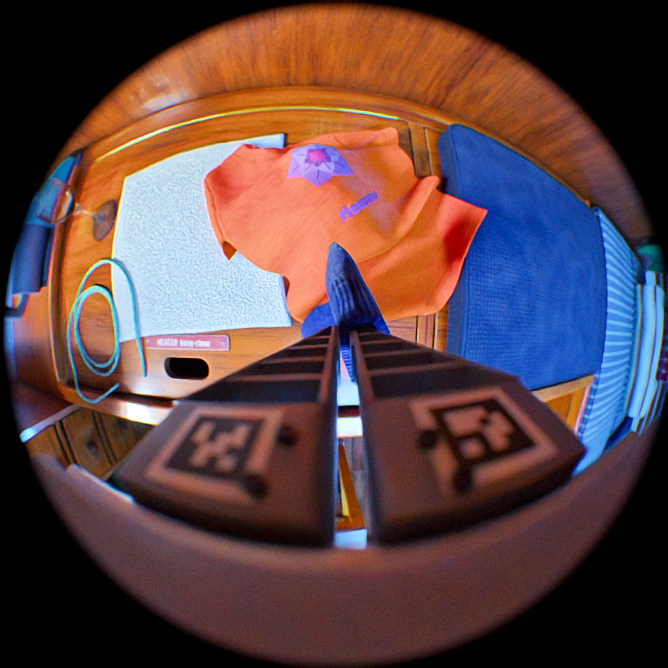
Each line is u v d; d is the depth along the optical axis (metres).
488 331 0.275
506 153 0.246
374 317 0.088
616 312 0.357
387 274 0.290
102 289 0.237
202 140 0.233
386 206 0.258
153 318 0.259
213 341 0.279
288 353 0.073
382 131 0.254
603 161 0.160
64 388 0.224
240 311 0.276
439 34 0.092
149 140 0.212
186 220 0.249
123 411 0.251
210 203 0.236
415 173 0.283
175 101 0.195
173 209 0.244
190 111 0.215
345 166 0.215
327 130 0.258
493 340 0.278
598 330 0.329
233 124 0.236
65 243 0.207
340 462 0.708
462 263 0.268
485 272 0.265
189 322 0.268
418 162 0.280
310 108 0.246
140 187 0.225
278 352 0.069
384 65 0.183
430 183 0.255
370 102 0.255
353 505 0.509
